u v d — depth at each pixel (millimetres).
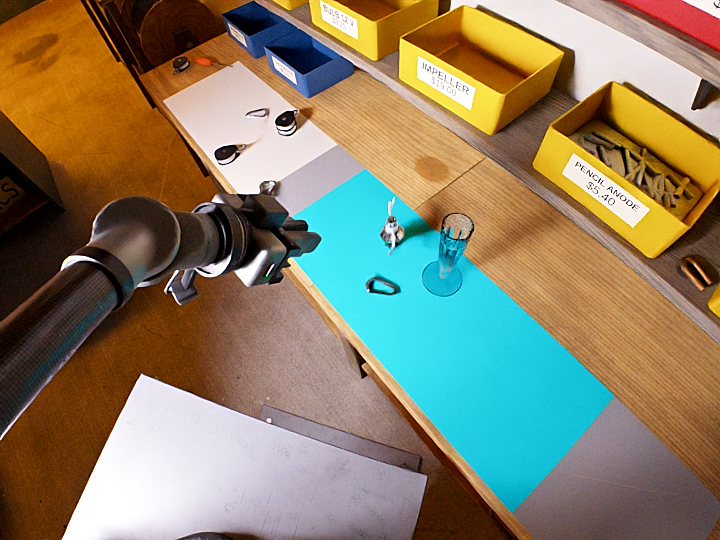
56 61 2855
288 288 1671
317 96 982
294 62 1062
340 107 953
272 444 567
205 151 910
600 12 306
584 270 689
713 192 398
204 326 1609
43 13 3426
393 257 730
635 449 534
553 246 719
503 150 531
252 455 560
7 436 1413
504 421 574
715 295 390
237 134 931
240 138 923
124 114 2377
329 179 836
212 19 1489
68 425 1429
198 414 595
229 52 1123
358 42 652
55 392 1500
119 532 512
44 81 2717
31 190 1942
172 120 991
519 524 503
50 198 1892
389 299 689
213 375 1503
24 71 2848
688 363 589
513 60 599
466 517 1203
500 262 710
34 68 2848
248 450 564
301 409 1418
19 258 1865
